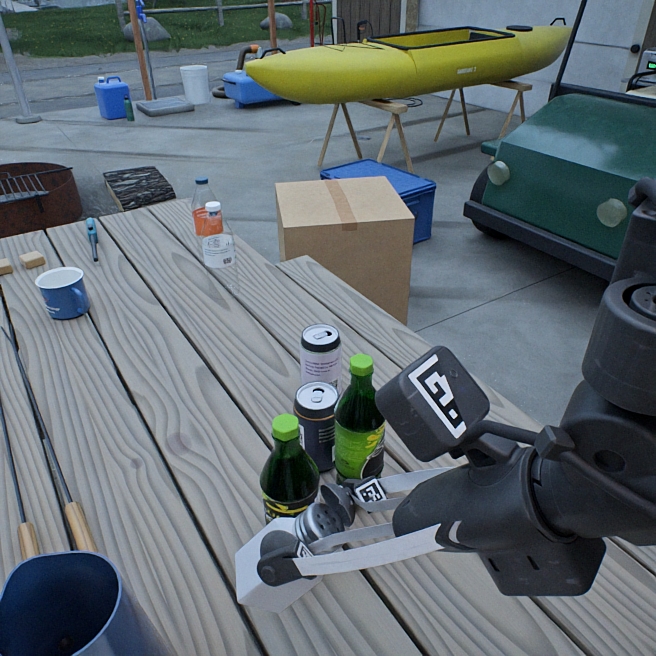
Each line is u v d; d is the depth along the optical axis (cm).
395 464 78.8
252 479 76.9
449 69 367.0
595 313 249.4
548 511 25.7
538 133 256.0
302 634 59.2
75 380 95.8
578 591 26.4
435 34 414.6
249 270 128.9
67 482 77.0
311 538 41.8
